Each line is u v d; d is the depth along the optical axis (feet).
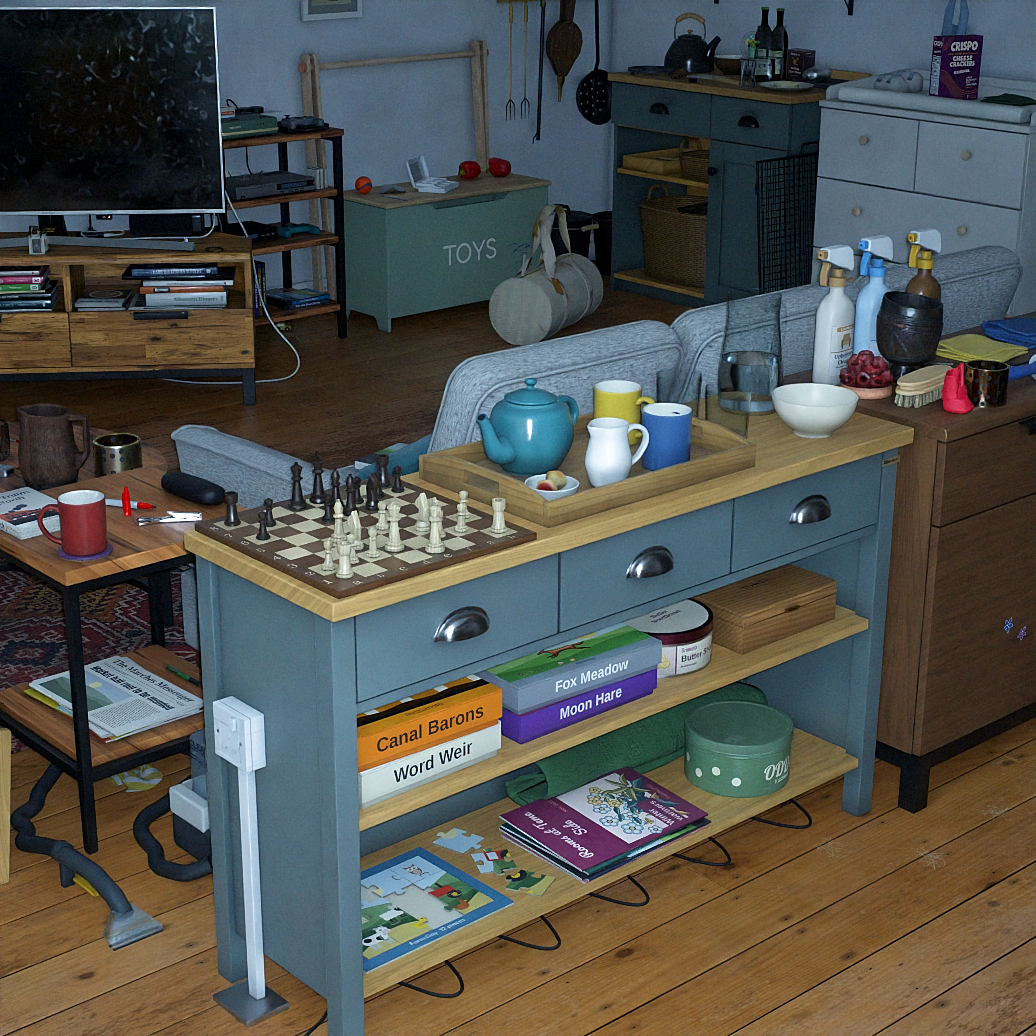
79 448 14.600
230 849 9.757
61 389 20.774
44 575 10.895
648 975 10.106
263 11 22.668
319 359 22.037
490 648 9.233
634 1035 9.598
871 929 10.547
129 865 11.156
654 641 10.191
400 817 10.607
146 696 11.813
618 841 10.515
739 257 23.586
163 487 11.872
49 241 20.043
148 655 12.577
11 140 19.692
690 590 10.159
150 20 19.436
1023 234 20.306
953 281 13.605
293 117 22.078
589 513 9.492
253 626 9.101
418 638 8.897
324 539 9.050
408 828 10.671
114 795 11.972
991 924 10.603
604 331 11.645
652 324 11.843
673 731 11.521
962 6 21.851
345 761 8.780
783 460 10.377
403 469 12.097
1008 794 12.054
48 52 19.438
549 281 22.615
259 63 22.816
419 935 9.693
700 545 10.087
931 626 11.365
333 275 23.896
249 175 21.720
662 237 24.728
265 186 21.743
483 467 9.648
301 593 8.564
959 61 21.061
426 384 21.051
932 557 11.236
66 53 19.459
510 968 10.160
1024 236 20.328
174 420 19.692
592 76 26.232
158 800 11.708
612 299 25.010
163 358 19.949
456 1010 9.792
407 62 24.269
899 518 11.353
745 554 10.361
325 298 22.869
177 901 10.780
